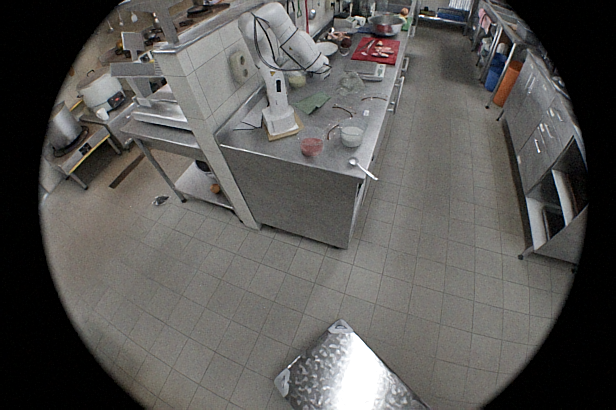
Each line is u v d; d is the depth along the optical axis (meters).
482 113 2.553
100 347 1.282
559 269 1.431
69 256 1.702
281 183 1.173
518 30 2.020
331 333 1.045
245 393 1.167
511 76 2.324
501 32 2.402
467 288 1.440
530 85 1.725
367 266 1.577
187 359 1.274
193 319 1.416
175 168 2.252
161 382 1.188
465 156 2.147
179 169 2.240
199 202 1.981
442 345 1.256
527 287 1.396
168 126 1.325
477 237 1.649
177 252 1.706
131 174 2.244
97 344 1.291
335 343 1.018
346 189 1.026
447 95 2.794
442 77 3.077
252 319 1.410
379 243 1.673
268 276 1.571
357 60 1.474
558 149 1.315
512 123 2.068
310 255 1.646
